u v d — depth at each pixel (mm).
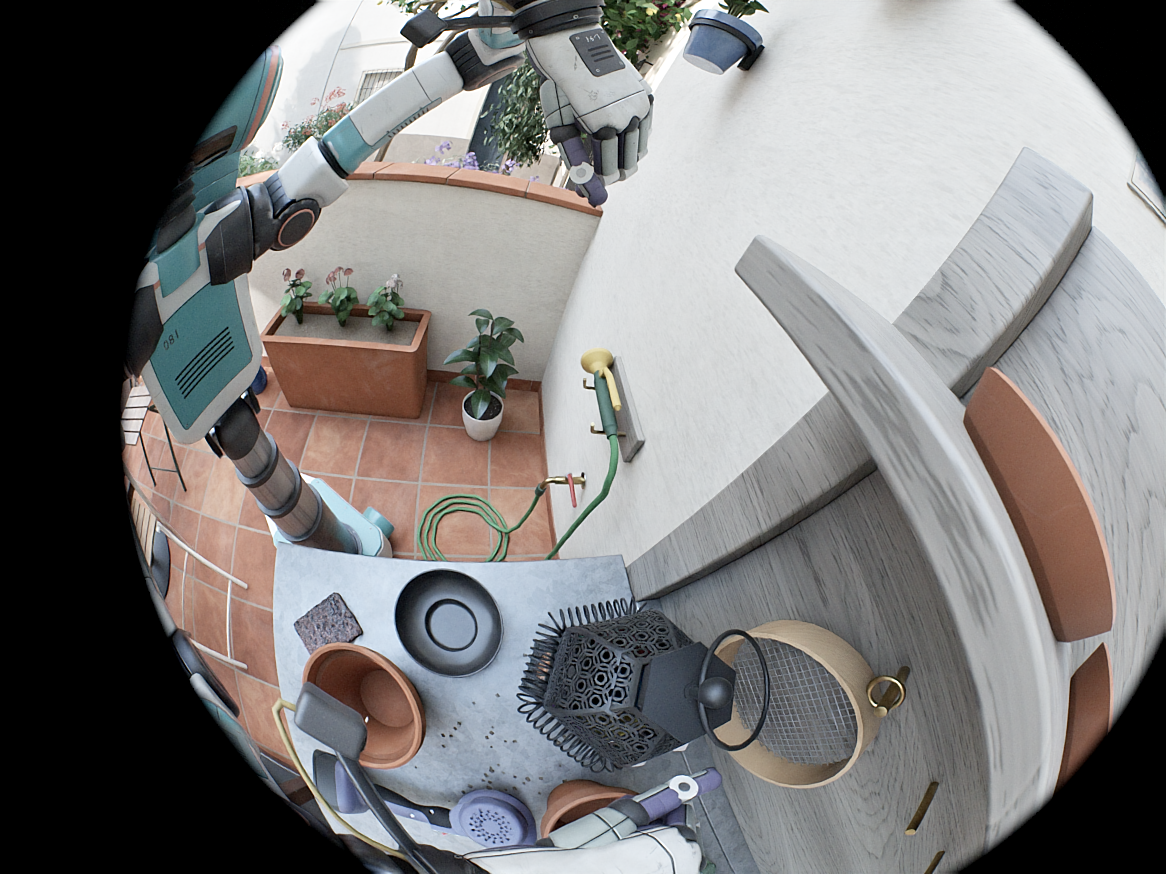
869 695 145
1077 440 86
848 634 207
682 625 401
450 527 1076
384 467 1057
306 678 98
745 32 294
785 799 182
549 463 1361
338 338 859
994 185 135
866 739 125
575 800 149
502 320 1094
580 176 187
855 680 155
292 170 132
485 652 283
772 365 374
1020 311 103
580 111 149
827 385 85
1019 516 50
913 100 172
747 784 234
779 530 274
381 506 960
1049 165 54
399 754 114
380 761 92
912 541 182
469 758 189
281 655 121
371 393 1054
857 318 83
